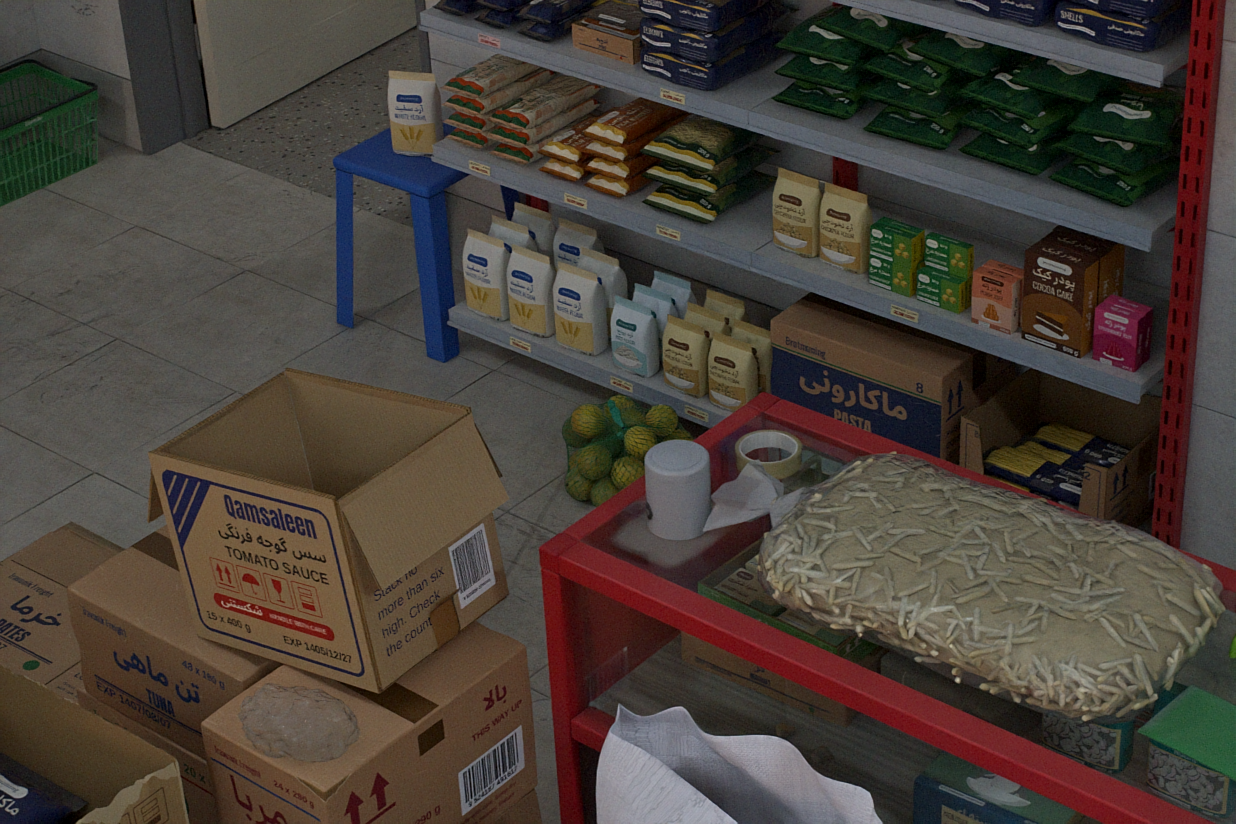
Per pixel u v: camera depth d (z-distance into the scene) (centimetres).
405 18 719.9
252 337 576.3
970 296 461.6
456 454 332.9
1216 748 290.2
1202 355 424.0
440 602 333.7
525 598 484.0
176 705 358.1
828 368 486.5
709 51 470.6
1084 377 444.0
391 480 324.8
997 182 439.0
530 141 519.6
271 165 652.7
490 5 505.6
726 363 506.3
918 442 480.2
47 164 658.8
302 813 324.9
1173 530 441.4
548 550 332.1
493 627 476.6
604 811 307.6
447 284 555.9
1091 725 327.2
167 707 360.1
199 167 654.0
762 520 369.3
